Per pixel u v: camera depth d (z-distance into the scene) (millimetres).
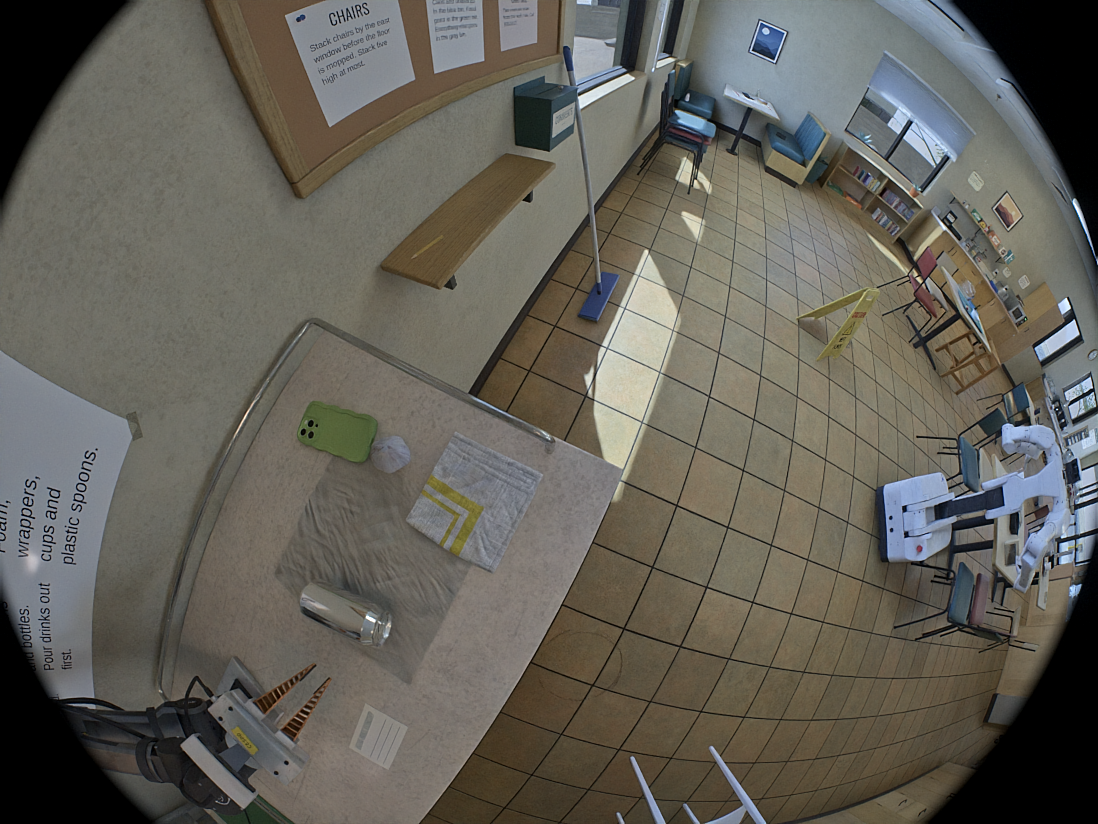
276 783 177
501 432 465
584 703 1004
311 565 376
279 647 314
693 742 873
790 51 1629
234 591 339
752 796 625
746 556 1248
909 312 2022
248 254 315
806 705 861
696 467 1420
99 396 147
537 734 937
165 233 179
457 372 1240
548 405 1531
